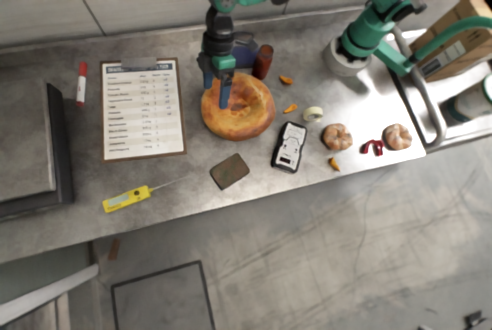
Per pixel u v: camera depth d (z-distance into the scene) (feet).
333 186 5.088
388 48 2.127
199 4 1.950
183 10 1.968
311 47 2.396
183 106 2.087
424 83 2.295
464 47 2.086
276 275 4.531
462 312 4.763
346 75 2.323
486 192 5.476
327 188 5.062
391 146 2.194
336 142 2.072
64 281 3.277
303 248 4.708
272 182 2.013
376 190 5.179
